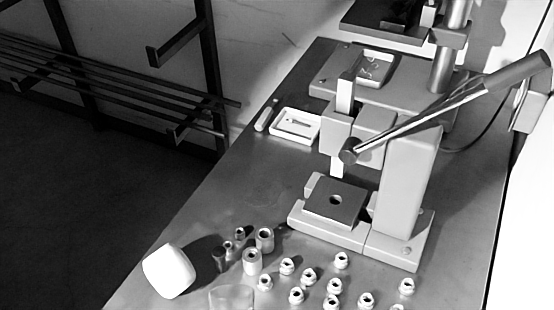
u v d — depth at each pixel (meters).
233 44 1.808
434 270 0.948
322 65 1.467
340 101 0.818
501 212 1.097
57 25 2.121
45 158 2.428
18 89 2.036
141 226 2.108
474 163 1.157
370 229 0.984
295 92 1.372
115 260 1.985
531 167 0.907
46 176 2.337
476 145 1.201
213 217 1.053
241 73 1.889
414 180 0.833
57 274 1.942
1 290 1.894
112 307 0.903
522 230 0.805
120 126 2.529
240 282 0.937
